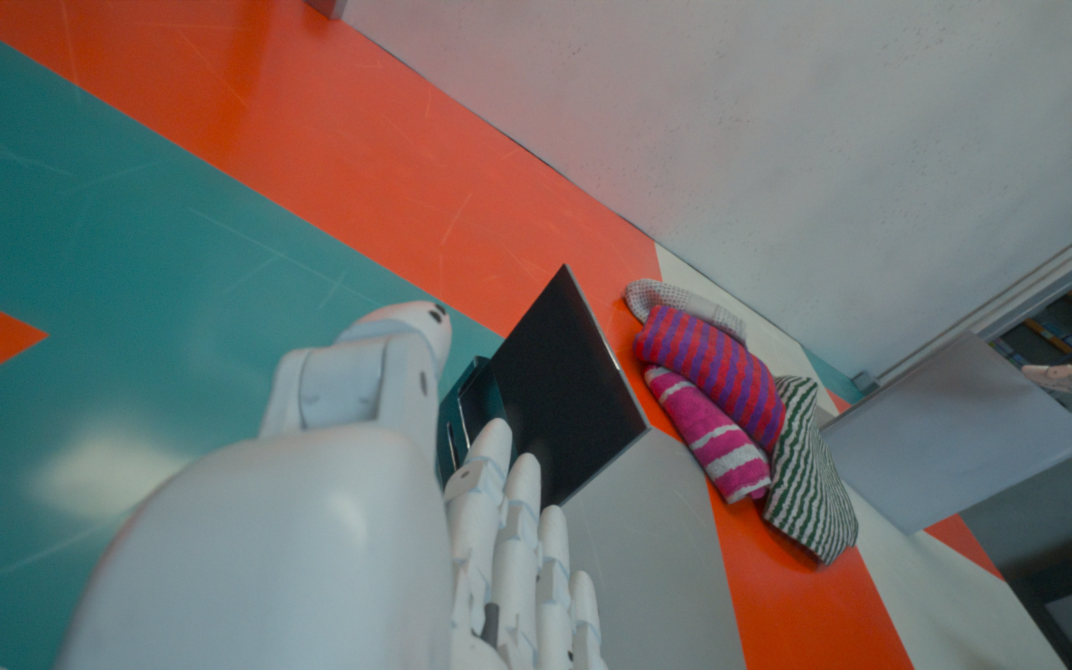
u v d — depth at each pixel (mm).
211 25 508
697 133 808
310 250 357
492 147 752
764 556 416
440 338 69
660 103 783
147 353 239
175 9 488
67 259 249
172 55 429
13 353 207
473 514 117
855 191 831
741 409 466
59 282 238
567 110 811
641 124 803
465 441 268
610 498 356
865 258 897
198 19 501
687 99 776
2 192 254
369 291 363
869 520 591
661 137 811
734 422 479
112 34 401
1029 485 1413
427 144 616
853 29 706
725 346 507
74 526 180
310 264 347
